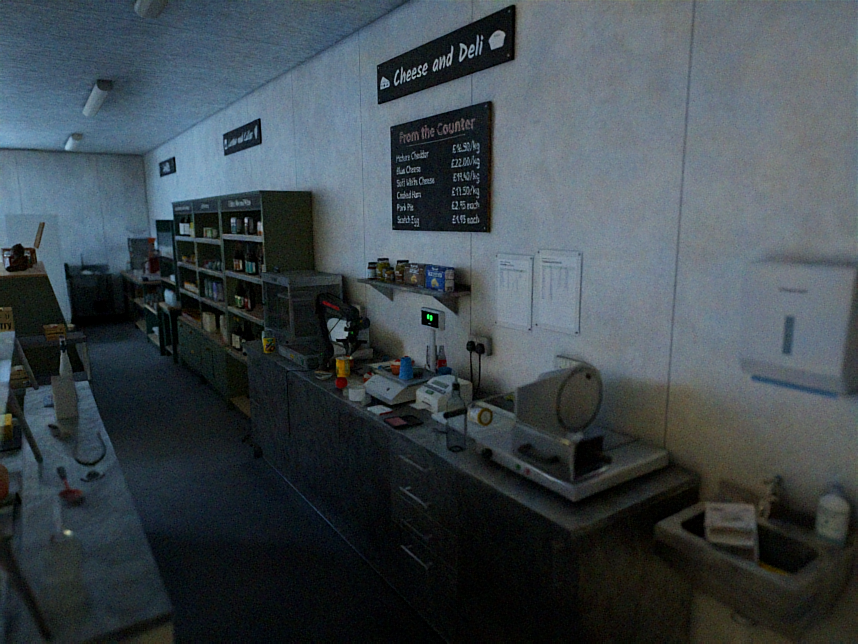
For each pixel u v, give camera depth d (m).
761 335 1.669
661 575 1.966
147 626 1.319
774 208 1.727
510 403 2.662
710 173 1.877
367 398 2.800
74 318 10.267
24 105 5.935
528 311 2.639
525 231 2.606
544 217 2.501
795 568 1.682
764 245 1.762
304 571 3.004
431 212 3.164
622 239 2.183
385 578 2.921
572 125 2.322
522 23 2.487
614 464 1.851
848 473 1.640
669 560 1.738
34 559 1.552
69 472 2.088
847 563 1.617
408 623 2.613
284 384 3.674
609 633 1.841
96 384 6.465
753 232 1.785
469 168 2.855
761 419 1.826
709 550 1.624
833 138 1.583
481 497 2.067
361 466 2.864
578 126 2.298
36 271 5.110
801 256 1.681
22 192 9.598
